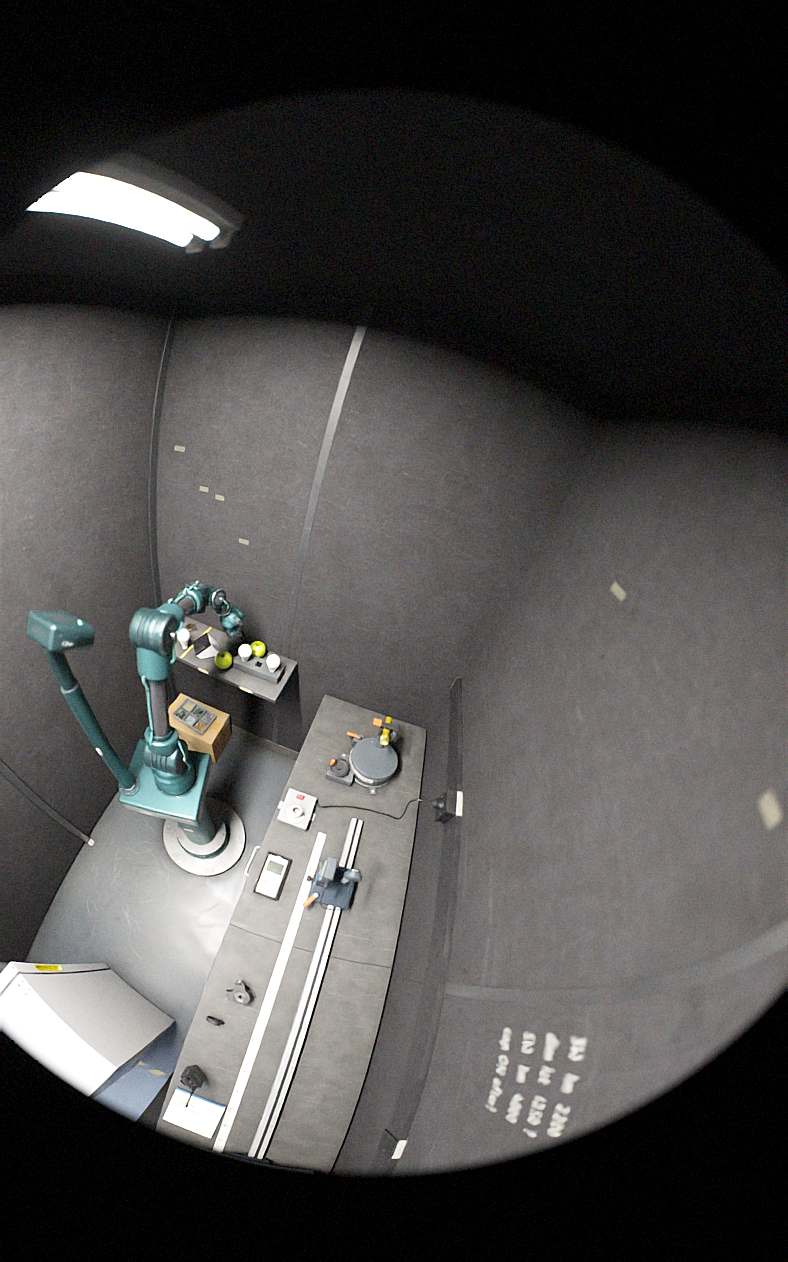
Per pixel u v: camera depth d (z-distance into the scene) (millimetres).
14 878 480
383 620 1273
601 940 230
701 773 236
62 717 908
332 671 1482
